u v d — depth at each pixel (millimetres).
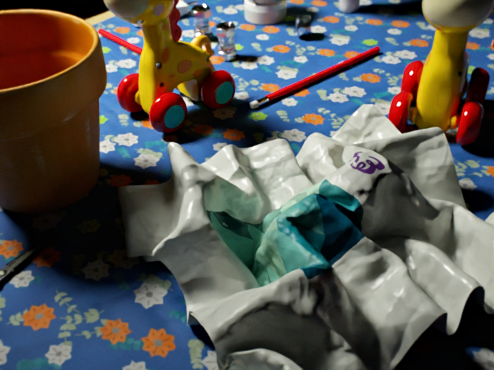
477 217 428
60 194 487
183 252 403
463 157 536
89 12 1357
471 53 692
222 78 595
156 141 577
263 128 588
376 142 466
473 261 412
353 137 538
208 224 395
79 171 485
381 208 413
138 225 438
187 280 411
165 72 567
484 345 381
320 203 400
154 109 560
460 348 380
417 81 587
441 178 470
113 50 740
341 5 801
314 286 350
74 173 482
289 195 477
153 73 565
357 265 392
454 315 379
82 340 395
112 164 549
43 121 421
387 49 712
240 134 581
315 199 403
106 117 615
